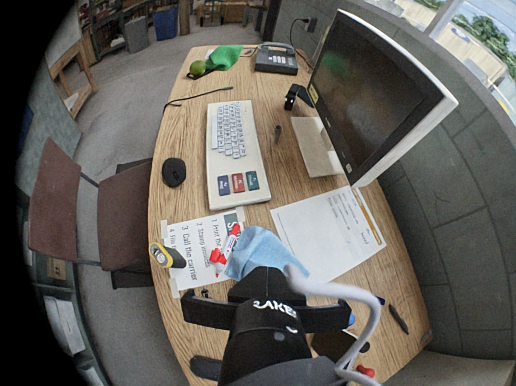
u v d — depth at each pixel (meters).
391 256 0.464
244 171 0.410
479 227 0.327
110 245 0.339
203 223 0.340
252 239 0.354
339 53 0.363
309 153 0.514
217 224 0.352
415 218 0.530
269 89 0.619
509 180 0.246
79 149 0.613
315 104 0.522
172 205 0.327
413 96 0.228
